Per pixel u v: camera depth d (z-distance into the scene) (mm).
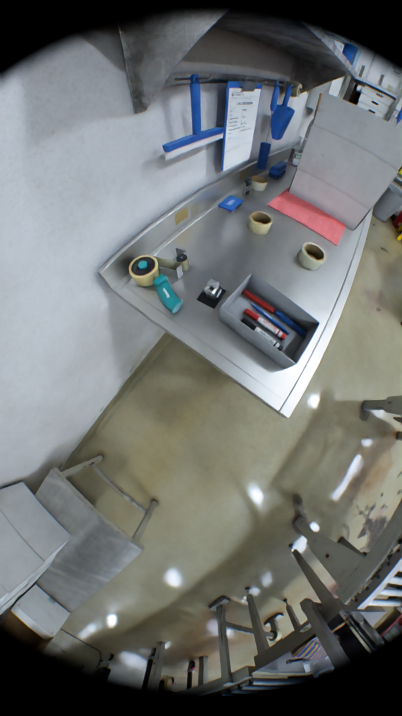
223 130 358
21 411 494
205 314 540
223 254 602
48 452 769
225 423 1207
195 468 1126
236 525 1010
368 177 433
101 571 520
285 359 444
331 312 547
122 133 253
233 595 814
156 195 475
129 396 1248
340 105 260
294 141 809
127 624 654
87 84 117
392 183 1531
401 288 1553
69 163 228
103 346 757
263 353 507
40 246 303
